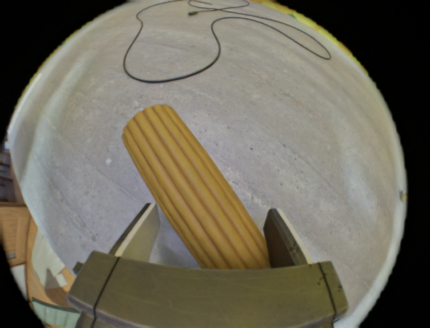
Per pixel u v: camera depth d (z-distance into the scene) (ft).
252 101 0.470
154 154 0.306
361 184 0.441
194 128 0.468
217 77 0.479
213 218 0.293
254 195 0.452
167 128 0.315
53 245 0.457
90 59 0.518
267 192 0.451
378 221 0.425
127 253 0.220
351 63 0.490
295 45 0.493
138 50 0.504
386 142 0.447
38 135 0.496
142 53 0.500
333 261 0.428
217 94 0.474
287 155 0.456
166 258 0.447
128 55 0.503
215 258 0.290
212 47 0.492
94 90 0.494
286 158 0.456
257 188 0.452
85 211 0.461
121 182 0.463
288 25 0.508
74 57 0.535
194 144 0.328
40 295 2.927
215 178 0.320
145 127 0.305
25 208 2.766
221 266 0.289
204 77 0.480
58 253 0.455
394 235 0.408
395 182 0.429
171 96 0.477
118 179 0.464
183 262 0.445
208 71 0.482
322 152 0.454
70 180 0.470
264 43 0.492
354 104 0.465
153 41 0.506
